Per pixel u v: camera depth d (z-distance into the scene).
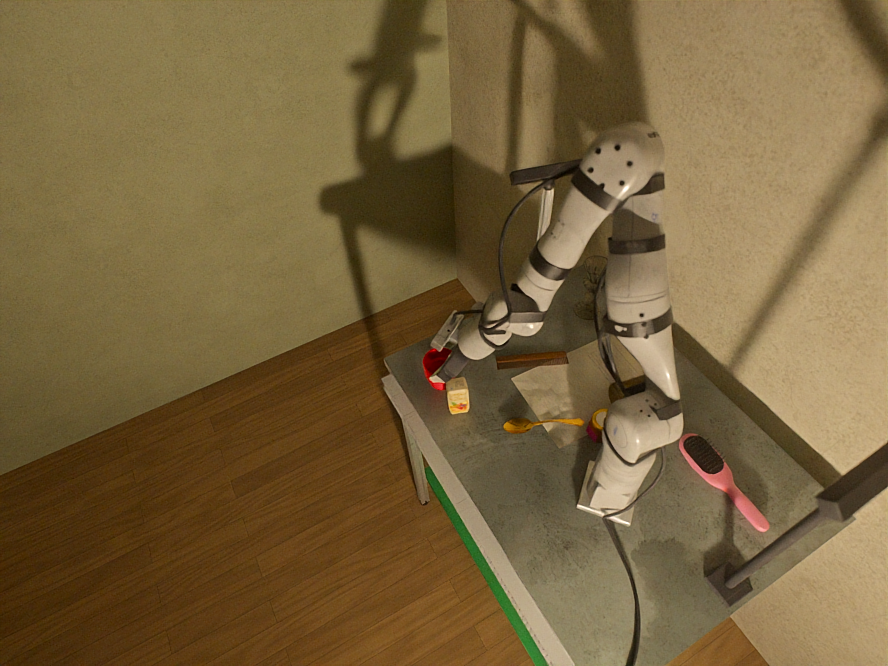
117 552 2.023
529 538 1.102
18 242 1.665
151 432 2.329
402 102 1.982
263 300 2.290
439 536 2.013
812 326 1.090
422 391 1.326
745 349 1.272
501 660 1.763
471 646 1.791
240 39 1.587
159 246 1.898
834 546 1.278
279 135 1.840
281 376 2.480
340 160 2.018
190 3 1.470
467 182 2.237
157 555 2.011
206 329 2.246
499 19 1.590
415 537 2.014
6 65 1.370
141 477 2.204
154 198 1.777
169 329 2.155
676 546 1.081
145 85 1.548
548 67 1.483
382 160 2.108
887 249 0.905
